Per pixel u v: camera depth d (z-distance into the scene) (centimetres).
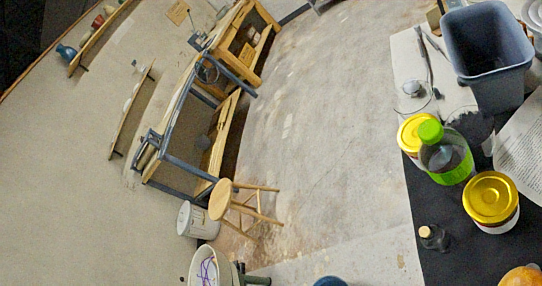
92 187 54.4
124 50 65.5
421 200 48.2
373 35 203.7
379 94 176.4
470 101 53.1
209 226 167.2
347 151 166.5
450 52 39.8
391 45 64.6
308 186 165.5
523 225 42.8
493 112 48.8
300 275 146.8
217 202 124.2
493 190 35.1
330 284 124.0
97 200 60.1
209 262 104.6
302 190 165.7
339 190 158.4
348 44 208.2
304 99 196.7
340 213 153.2
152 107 122.3
